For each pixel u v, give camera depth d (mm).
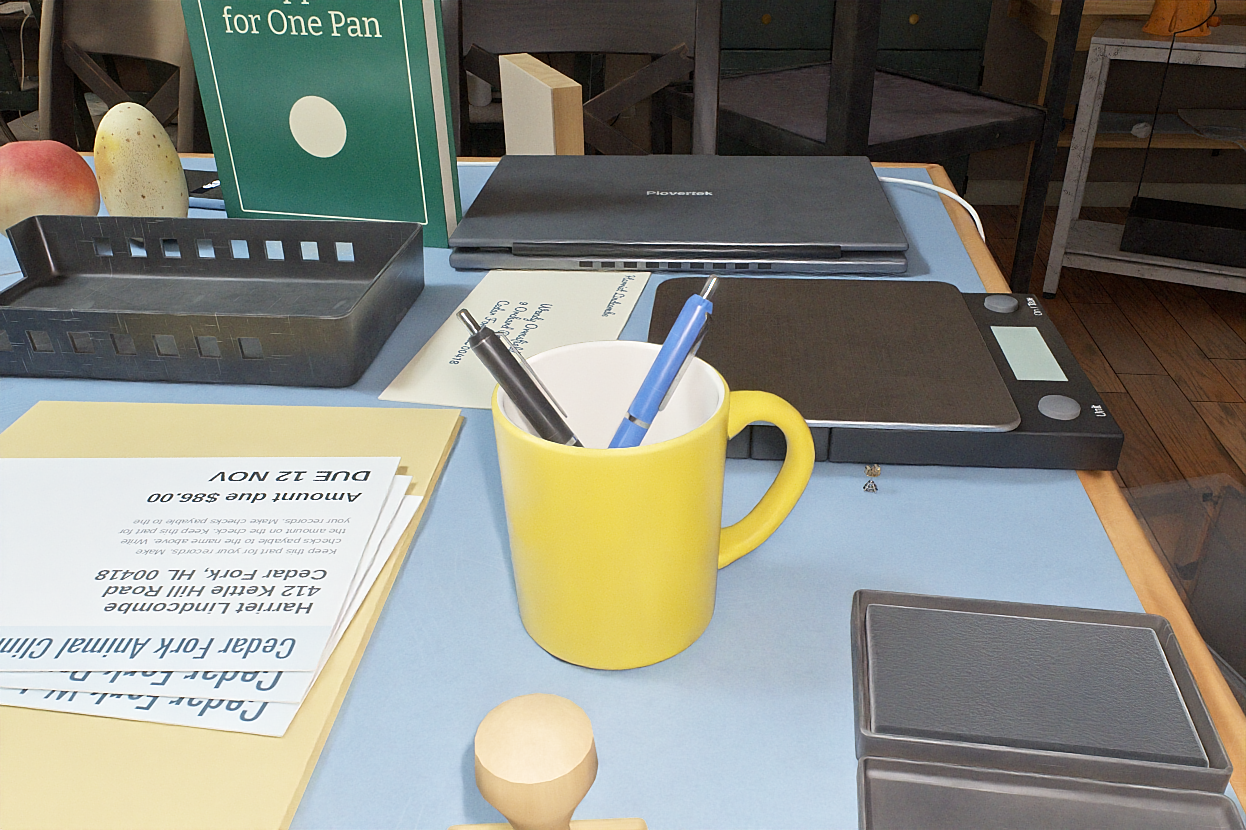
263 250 681
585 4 1378
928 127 2004
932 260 713
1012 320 565
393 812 318
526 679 367
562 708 262
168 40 1360
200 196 836
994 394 482
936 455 472
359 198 745
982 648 357
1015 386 499
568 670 370
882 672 347
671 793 322
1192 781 309
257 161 752
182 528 433
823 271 689
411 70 689
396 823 314
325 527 432
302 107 722
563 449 320
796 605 399
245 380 562
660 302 582
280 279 687
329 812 318
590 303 654
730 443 478
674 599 356
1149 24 2623
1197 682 360
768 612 396
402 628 391
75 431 516
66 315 551
